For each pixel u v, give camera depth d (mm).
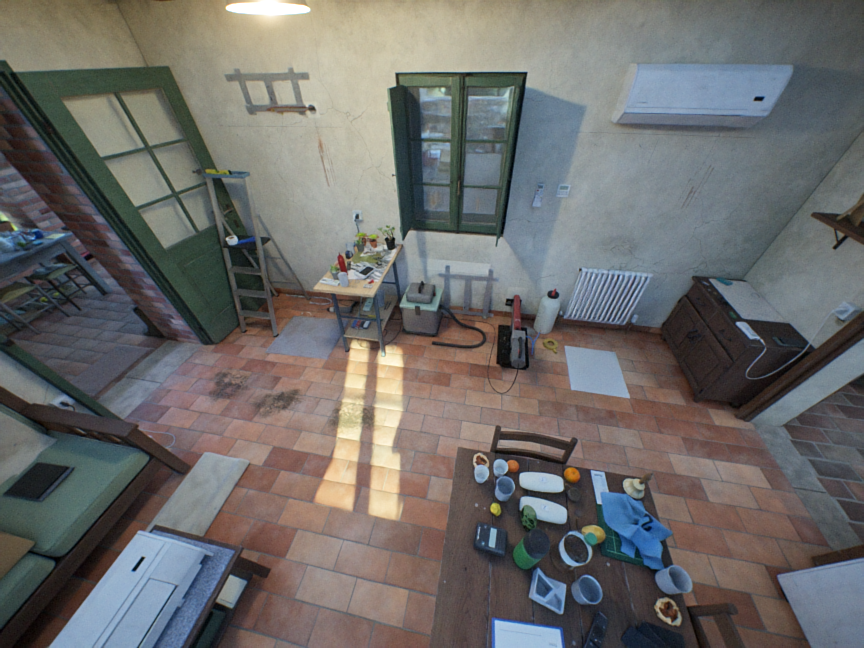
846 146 1839
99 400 2522
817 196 1997
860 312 1693
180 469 2021
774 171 1994
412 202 2616
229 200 2828
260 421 2363
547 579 1029
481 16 1755
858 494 1914
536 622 962
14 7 1589
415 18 1810
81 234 2249
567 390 2552
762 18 1561
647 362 2774
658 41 1691
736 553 1698
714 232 2322
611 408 2418
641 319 2991
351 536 1786
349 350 2927
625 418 2348
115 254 2331
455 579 1045
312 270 3336
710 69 1603
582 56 1792
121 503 1696
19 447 1695
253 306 3338
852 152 1818
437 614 979
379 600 1571
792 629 1462
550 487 1222
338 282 2342
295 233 3040
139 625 1074
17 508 1521
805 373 1913
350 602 1566
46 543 1414
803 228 2066
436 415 2388
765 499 1904
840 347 1740
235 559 1344
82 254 4095
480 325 3181
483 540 1088
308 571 1664
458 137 2215
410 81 2038
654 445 2182
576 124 2023
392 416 2385
